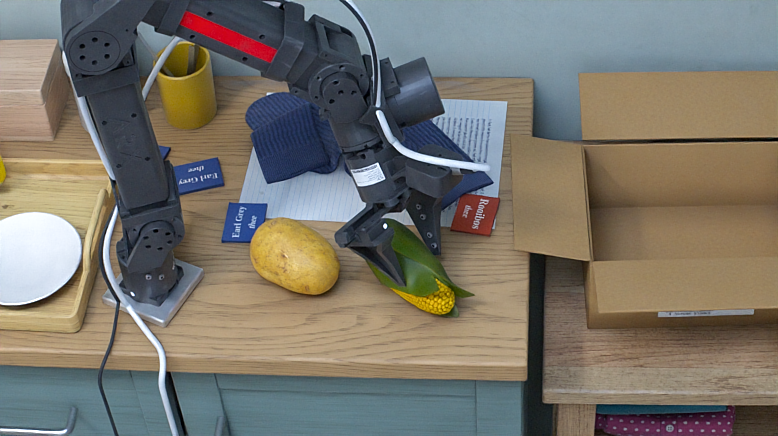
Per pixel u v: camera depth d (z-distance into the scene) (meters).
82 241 1.742
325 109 1.608
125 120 1.489
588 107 1.866
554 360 1.771
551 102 1.977
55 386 1.729
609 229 1.902
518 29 1.891
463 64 1.933
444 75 1.947
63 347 1.645
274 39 1.472
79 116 1.867
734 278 1.687
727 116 1.864
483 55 1.922
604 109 1.865
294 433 1.782
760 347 1.785
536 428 2.484
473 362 1.642
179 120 1.862
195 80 1.822
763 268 1.703
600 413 1.958
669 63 1.927
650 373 1.759
